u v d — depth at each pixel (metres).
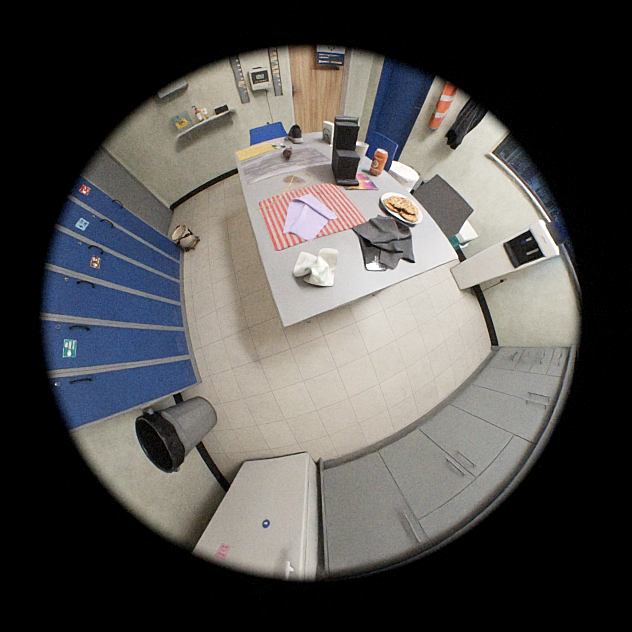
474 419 0.483
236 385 1.008
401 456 0.590
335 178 0.420
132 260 0.582
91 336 0.258
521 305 0.555
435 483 0.299
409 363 0.995
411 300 1.088
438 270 1.134
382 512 0.284
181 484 0.435
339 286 0.355
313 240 0.382
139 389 0.444
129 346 0.476
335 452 0.878
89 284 0.268
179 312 1.030
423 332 1.035
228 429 0.932
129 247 0.550
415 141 0.761
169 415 0.571
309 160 0.477
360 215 0.394
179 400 0.935
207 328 1.099
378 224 0.369
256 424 0.944
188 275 1.208
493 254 0.600
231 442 0.905
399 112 0.640
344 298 0.350
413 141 0.779
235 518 0.288
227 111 0.549
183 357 0.912
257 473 0.674
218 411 0.964
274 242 0.381
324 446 0.895
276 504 0.401
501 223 0.522
